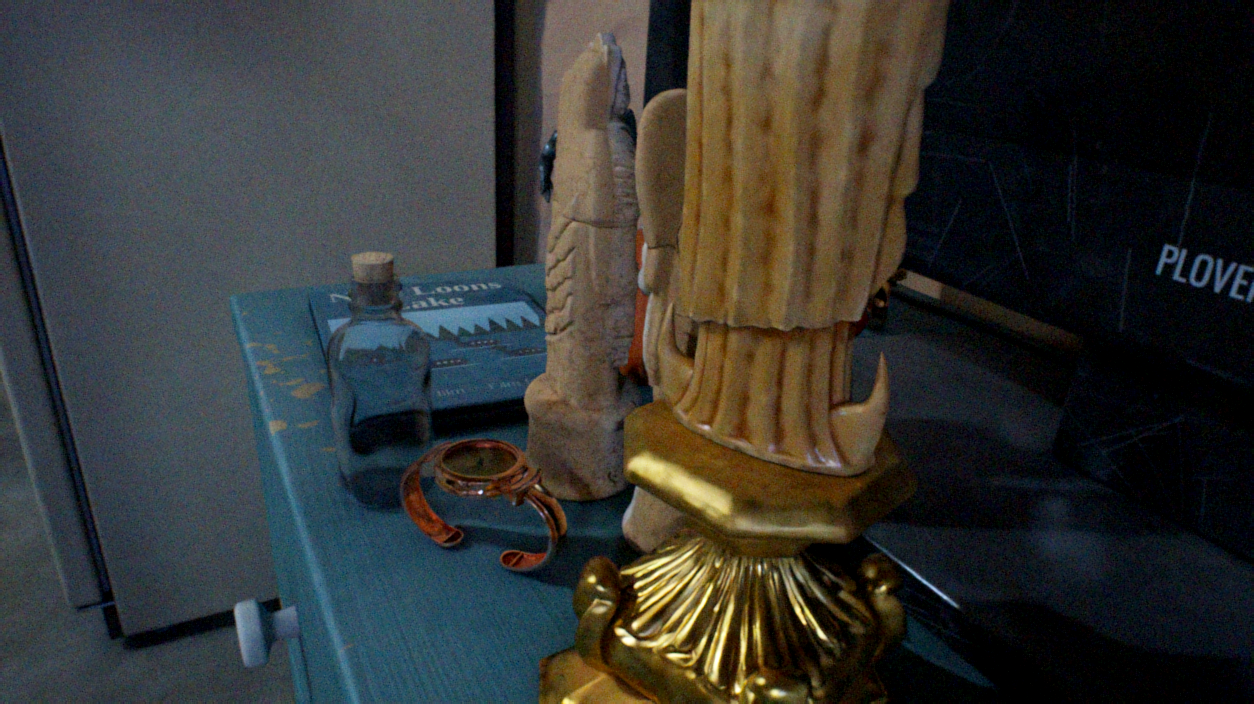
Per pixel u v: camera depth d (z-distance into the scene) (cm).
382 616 27.2
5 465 176.7
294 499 33.3
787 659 20.1
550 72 121.8
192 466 123.1
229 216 112.4
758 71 16.1
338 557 29.9
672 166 25.9
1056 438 34.8
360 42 112.0
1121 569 28.3
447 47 117.9
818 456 18.8
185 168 107.5
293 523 32.4
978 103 32.8
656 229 26.6
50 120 98.3
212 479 125.4
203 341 117.0
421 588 28.7
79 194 102.7
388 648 25.9
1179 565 28.7
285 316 51.7
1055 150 30.2
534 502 28.1
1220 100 25.1
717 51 16.6
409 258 127.3
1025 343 53.7
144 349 113.5
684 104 25.3
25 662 126.0
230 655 130.5
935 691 25.5
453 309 50.7
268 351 46.5
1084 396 33.3
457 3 116.2
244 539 131.7
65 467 114.5
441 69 118.7
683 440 19.9
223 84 105.9
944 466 34.4
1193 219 26.4
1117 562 28.7
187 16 101.1
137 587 126.0
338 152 116.2
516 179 140.7
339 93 113.2
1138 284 28.3
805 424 18.7
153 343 113.8
